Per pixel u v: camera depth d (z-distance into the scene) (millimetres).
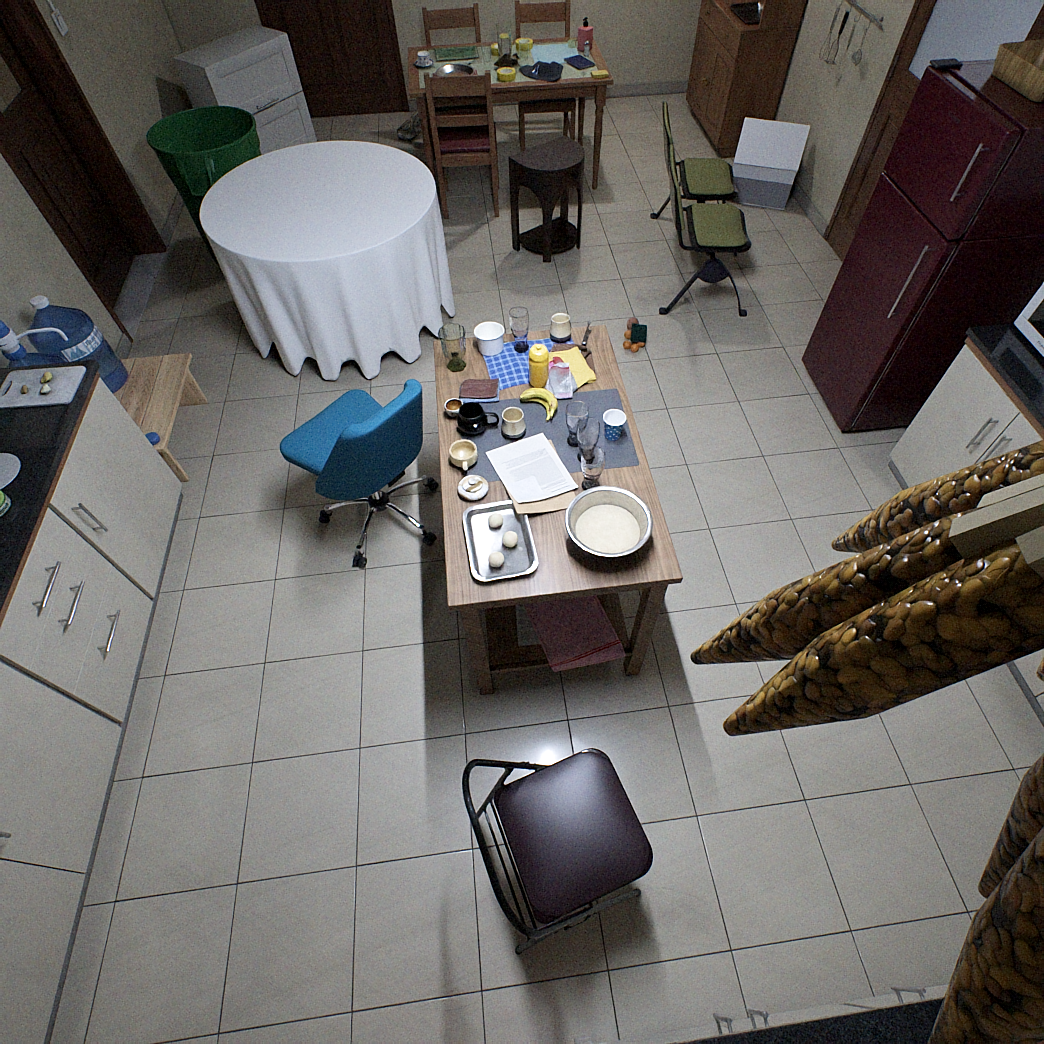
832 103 4108
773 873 2153
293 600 2783
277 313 3253
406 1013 1946
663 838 2219
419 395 2247
